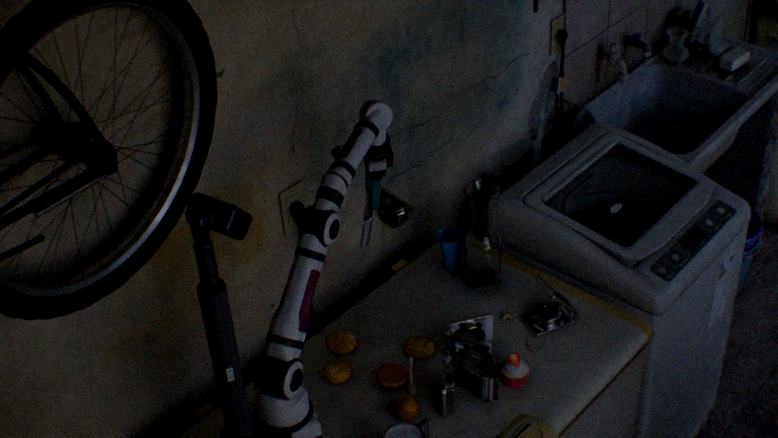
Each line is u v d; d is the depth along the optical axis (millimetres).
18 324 2056
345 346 2553
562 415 2365
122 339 2295
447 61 2849
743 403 3548
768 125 3799
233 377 1966
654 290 2674
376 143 2264
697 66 3690
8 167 1911
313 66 2454
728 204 2949
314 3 2380
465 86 2956
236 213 1790
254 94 2341
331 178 2109
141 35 2042
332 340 2567
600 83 3540
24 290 1874
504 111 3159
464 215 3196
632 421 2735
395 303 2699
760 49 3751
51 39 1885
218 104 2268
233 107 2306
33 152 1865
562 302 2542
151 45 2070
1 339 2035
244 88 2310
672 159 3057
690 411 3217
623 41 3563
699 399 3245
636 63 3689
